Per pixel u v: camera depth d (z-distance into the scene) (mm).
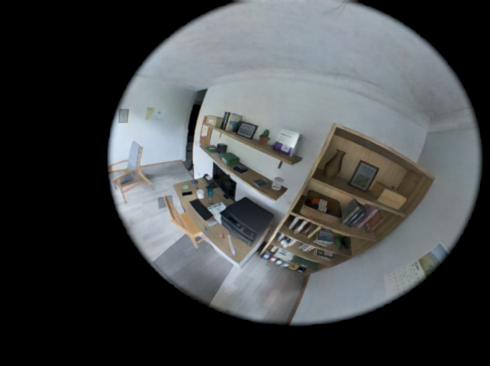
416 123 440
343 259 536
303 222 638
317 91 688
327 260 635
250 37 254
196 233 596
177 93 1099
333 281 398
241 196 1156
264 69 701
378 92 487
